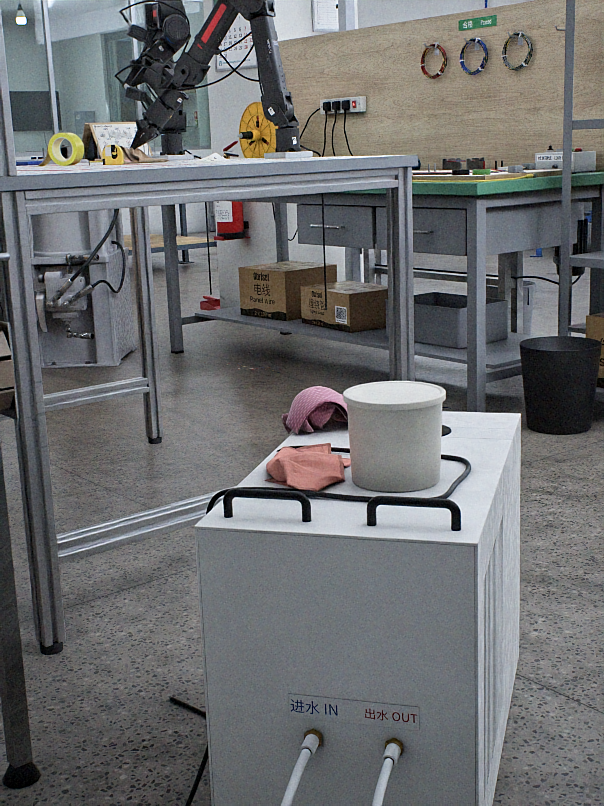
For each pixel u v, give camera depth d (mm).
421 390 1453
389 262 2572
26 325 1995
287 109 2746
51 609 2121
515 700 1890
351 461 1455
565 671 1985
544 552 2547
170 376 4657
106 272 4837
